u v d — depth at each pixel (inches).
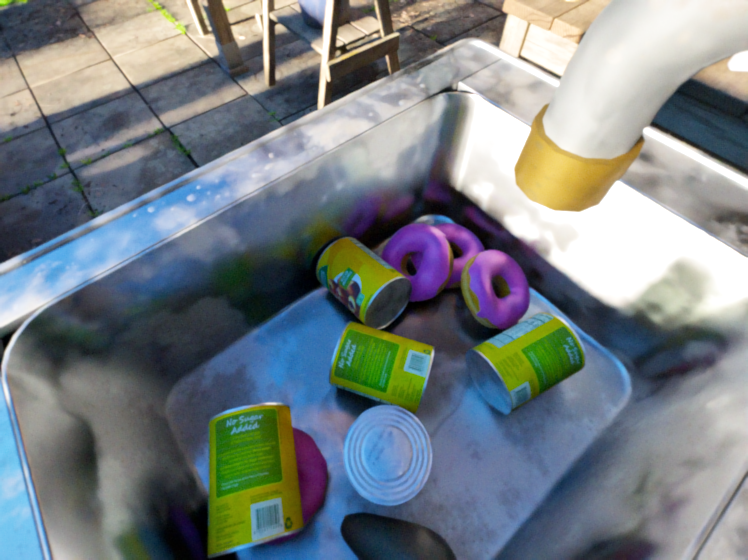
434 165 19.38
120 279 11.96
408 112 15.67
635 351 16.35
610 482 11.94
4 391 9.75
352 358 14.84
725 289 12.19
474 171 18.56
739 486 8.21
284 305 19.08
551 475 14.98
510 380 14.18
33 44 88.41
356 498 14.70
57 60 84.24
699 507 8.28
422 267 17.68
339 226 17.73
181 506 13.05
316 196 15.36
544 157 3.32
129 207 12.86
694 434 10.67
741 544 7.62
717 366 12.68
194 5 83.38
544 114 3.46
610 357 17.50
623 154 3.14
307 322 18.84
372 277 16.12
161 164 64.78
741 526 7.78
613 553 9.14
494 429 15.95
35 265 11.77
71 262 11.80
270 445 12.06
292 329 18.66
